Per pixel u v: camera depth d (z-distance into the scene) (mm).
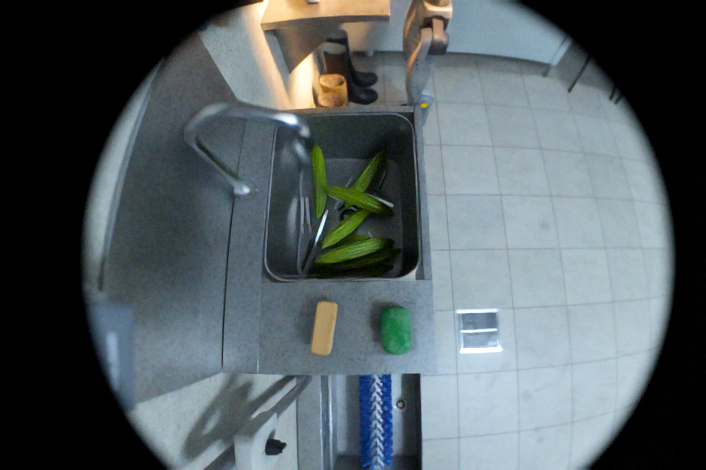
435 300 1362
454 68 1650
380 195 707
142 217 293
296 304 488
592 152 1544
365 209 667
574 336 1328
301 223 678
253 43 588
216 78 434
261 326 480
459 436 1235
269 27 620
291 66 861
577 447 1211
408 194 611
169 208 342
